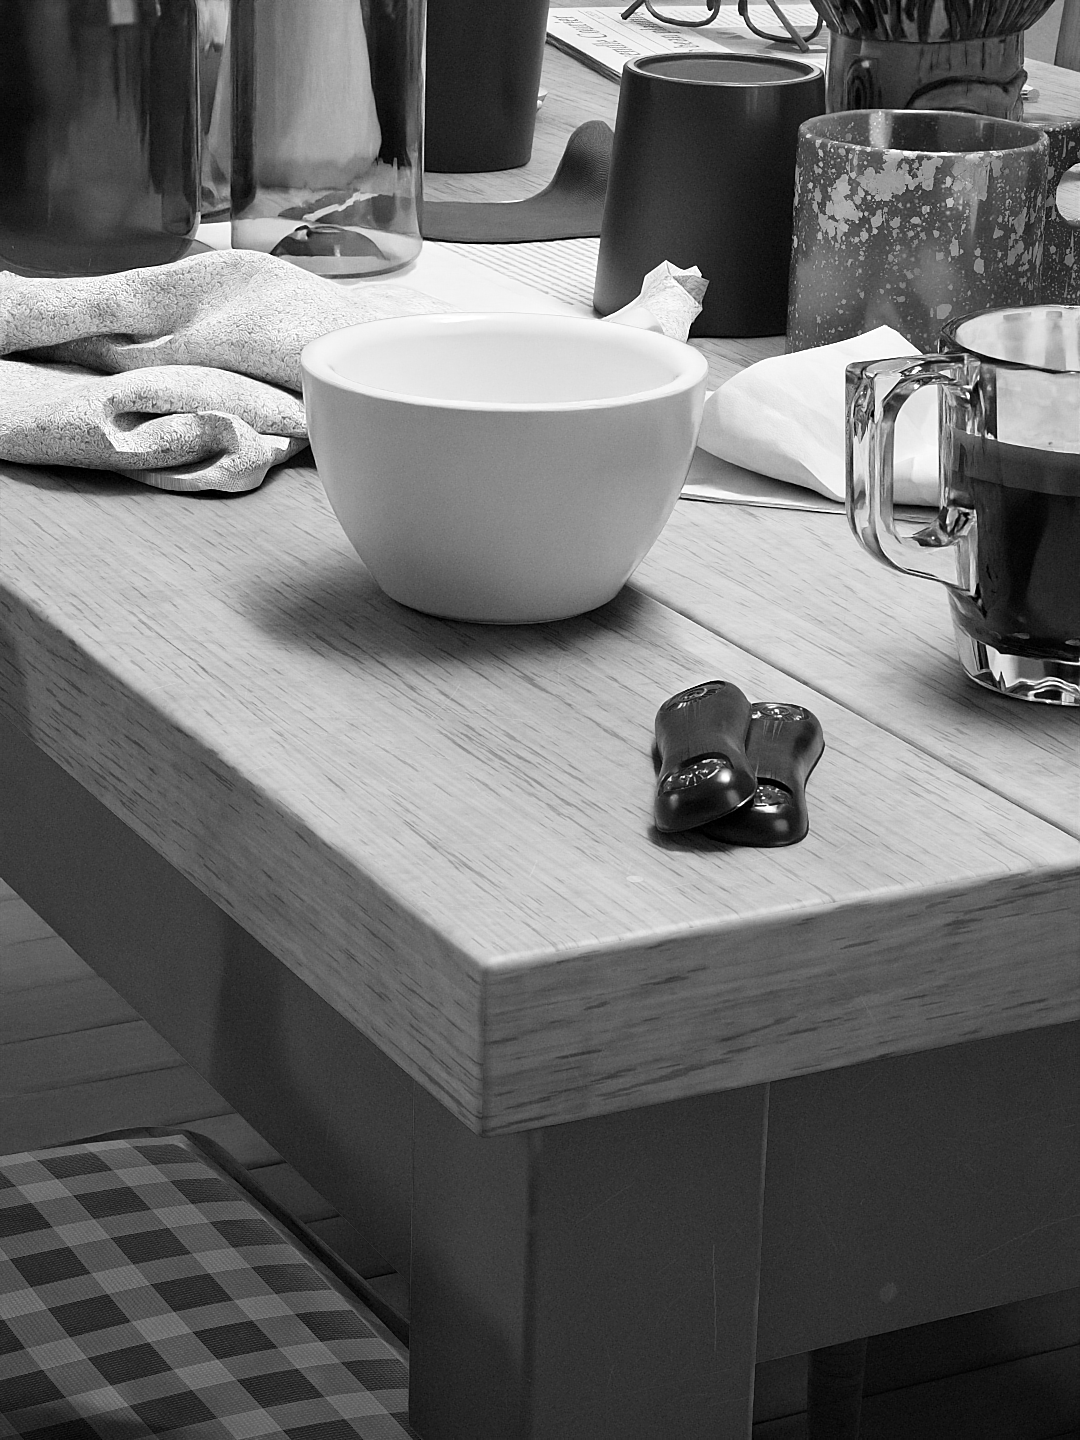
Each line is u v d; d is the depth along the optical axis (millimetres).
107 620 992
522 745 907
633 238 1322
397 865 830
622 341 1034
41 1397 1161
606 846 844
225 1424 1141
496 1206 896
